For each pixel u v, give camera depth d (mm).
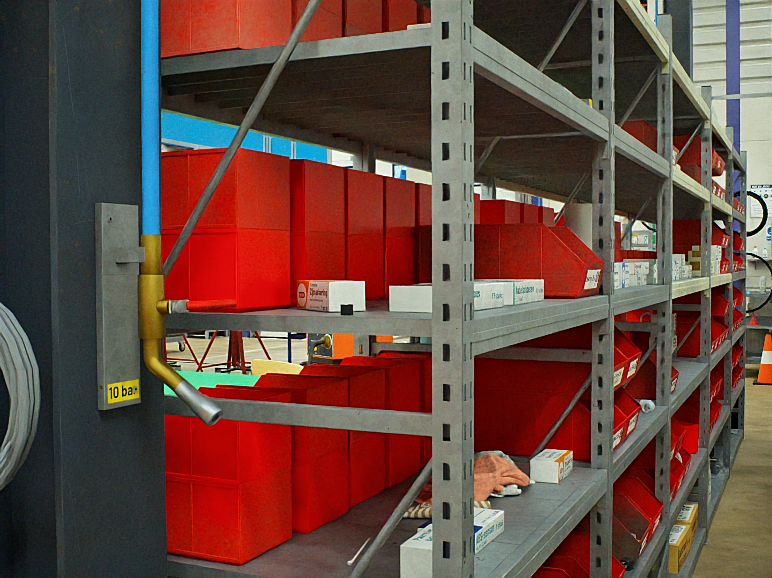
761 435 6633
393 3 1850
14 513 1273
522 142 2276
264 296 1429
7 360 1065
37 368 1080
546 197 3798
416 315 1295
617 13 2393
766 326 9761
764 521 4437
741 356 6445
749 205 12231
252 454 1402
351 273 1700
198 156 1388
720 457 5582
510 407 2166
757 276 12225
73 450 1125
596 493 1911
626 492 2934
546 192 3797
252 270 1398
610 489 2034
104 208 1154
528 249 1849
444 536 1168
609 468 2019
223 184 1370
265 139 8959
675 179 2999
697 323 4110
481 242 1889
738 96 12239
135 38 1220
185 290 1406
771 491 5015
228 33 1349
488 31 2619
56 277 1099
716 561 3854
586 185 3491
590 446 2089
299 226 1529
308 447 1537
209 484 1394
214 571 1374
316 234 1562
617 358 2260
